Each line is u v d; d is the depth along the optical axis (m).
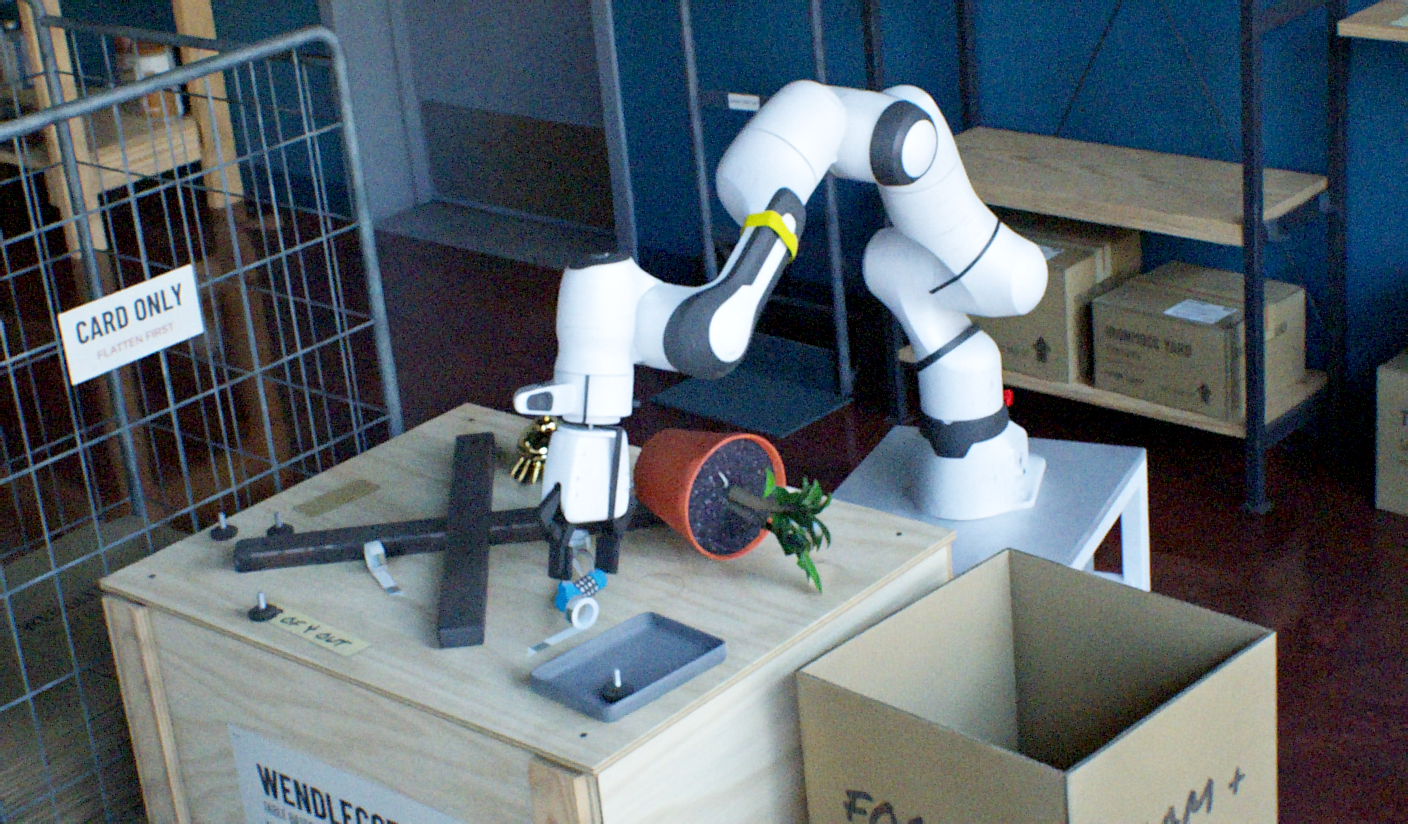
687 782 2.589
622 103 5.420
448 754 2.629
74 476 4.864
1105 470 3.429
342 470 3.221
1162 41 4.410
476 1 5.938
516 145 6.020
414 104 6.213
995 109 4.721
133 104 6.529
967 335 3.275
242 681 2.854
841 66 4.949
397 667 2.696
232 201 6.495
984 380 3.272
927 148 2.947
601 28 5.366
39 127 2.888
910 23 4.789
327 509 3.106
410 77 6.186
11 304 5.897
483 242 5.969
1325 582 3.949
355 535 2.968
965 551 3.237
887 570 2.800
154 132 6.317
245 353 5.424
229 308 5.715
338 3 5.993
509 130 6.018
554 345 5.284
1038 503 3.351
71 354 2.987
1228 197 4.168
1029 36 4.606
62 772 3.184
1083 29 4.518
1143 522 3.508
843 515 2.946
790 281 5.252
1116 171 4.359
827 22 4.934
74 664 3.081
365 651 2.739
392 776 2.715
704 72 5.216
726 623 2.718
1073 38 4.540
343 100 3.230
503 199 6.124
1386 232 4.235
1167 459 4.442
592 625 2.744
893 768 2.538
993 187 4.356
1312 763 3.455
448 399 5.053
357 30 6.053
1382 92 4.148
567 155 5.905
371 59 6.103
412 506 3.093
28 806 3.067
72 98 6.074
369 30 6.080
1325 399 4.329
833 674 2.644
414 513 3.072
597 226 5.922
